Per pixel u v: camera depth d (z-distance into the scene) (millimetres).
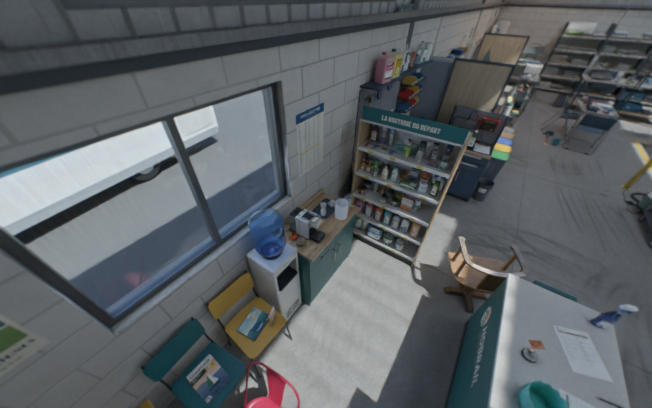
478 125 3838
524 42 6058
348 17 2017
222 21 1275
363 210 3313
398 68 2828
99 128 1001
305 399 2131
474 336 2183
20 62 706
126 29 1003
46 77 831
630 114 6993
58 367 1233
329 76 2131
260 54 1483
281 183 2304
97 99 962
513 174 4879
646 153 5616
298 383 2218
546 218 3919
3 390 1082
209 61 1254
